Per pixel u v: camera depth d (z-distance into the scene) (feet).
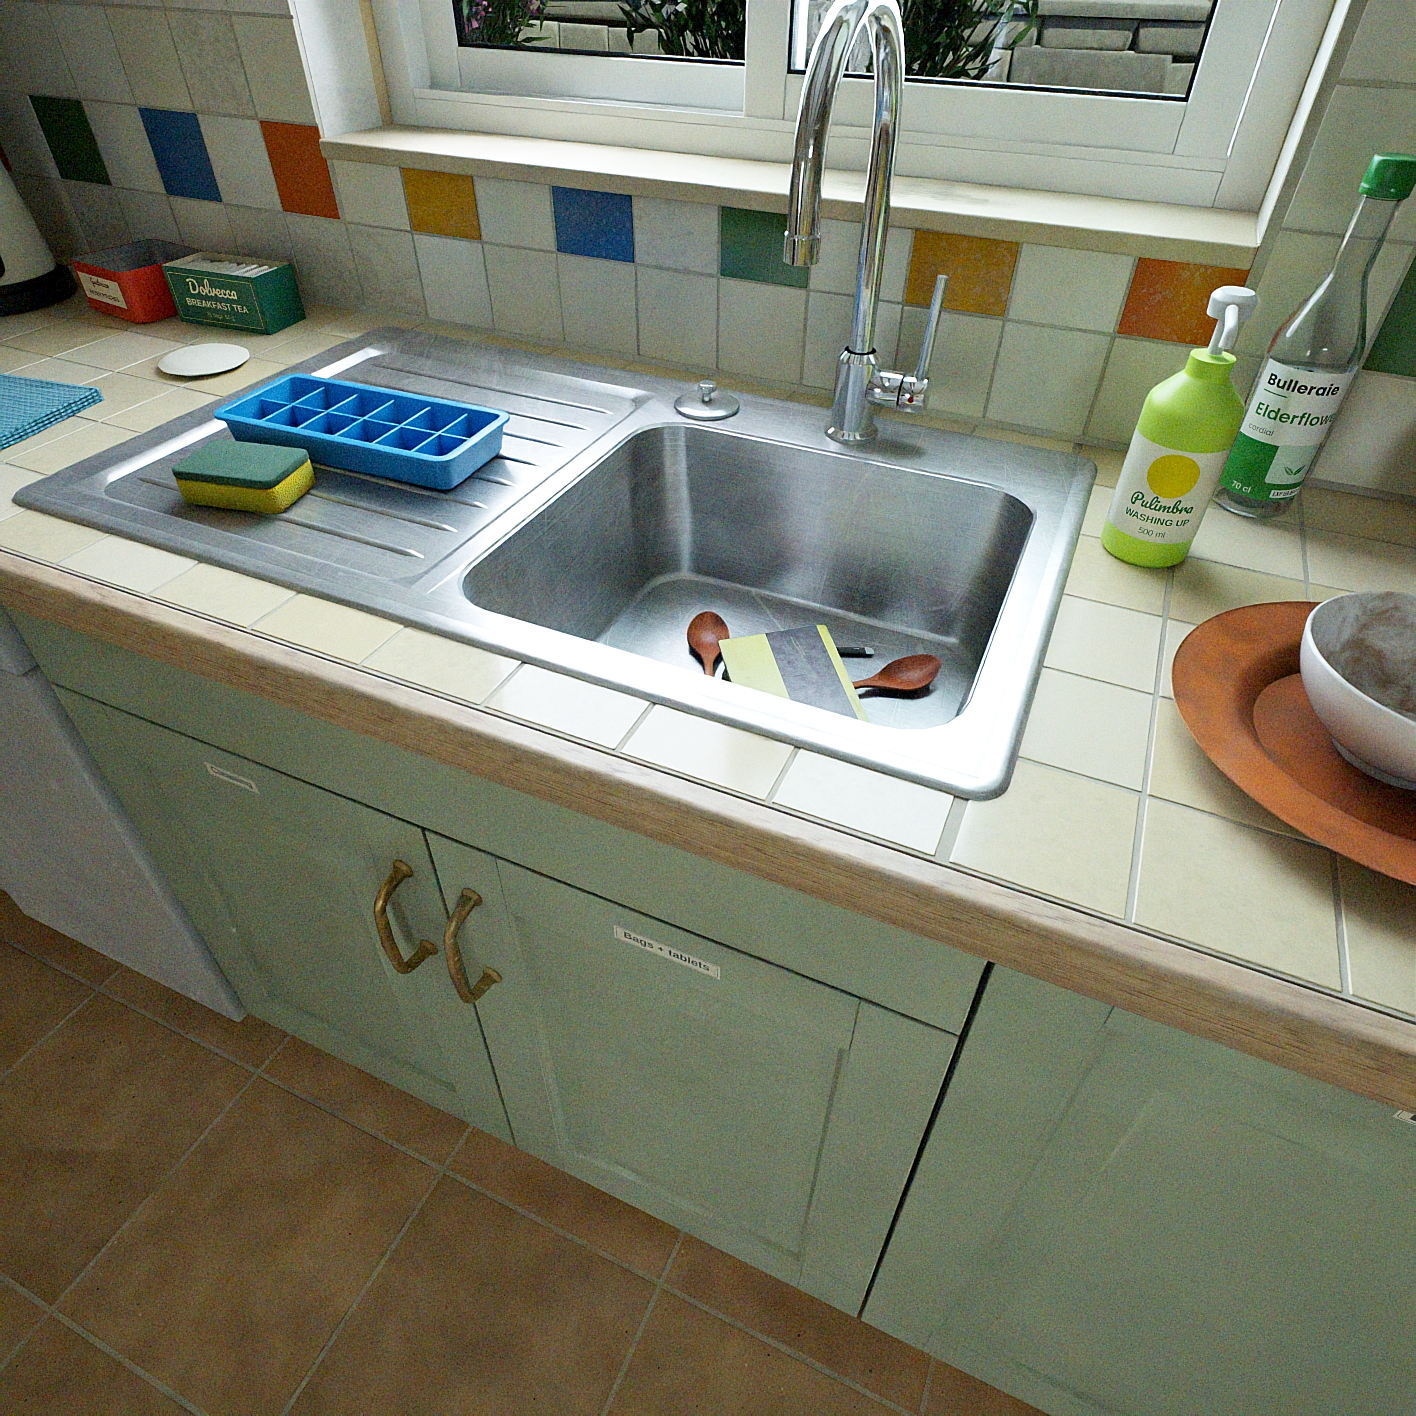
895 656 2.992
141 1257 3.778
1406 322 2.438
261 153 3.605
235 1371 3.487
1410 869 1.524
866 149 3.094
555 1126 3.414
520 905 2.490
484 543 2.412
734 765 1.801
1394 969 1.466
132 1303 3.653
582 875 2.263
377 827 2.563
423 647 2.078
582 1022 2.779
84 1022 4.575
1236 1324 2.260
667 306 3.283
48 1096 4.286
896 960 1.943
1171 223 2.636
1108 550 2.429
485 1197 3.976
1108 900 1.563
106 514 2.499
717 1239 3.413
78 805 3.342
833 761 1.814
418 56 3.612
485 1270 3.761
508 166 3.193
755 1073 2.515
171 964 4.078
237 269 3.610
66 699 2.923
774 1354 3.554
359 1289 3.702
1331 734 1.751
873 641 3.053
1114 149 2.829
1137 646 2.120
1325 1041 1.404
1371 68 2.178
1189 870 1.615
